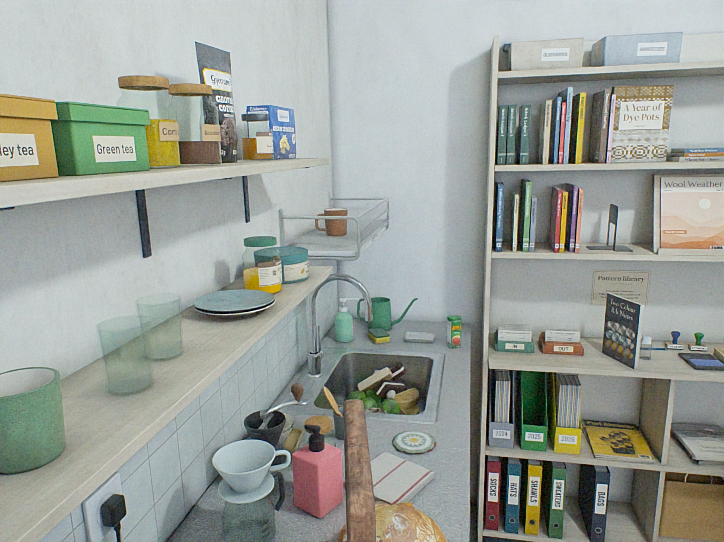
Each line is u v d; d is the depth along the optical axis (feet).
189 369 2.723
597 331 7.438
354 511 1.771
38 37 2.452
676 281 7.092
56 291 2.592
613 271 7.210
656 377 6.289
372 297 8.010
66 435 2.114
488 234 6.649
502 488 7.990
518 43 6.195
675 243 6.393
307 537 3.556
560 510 7.110
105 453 1.981
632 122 6.300
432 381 5.841
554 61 6.163
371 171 7.589
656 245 6.461
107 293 2.957
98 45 2.841
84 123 2.012
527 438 7.047
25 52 2.383
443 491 3.996
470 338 7.857
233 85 4.443
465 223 7.496
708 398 7.351
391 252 7.797
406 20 7.054
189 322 3.469
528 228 6.590
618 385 7.550
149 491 3.344
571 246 6.575
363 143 7.523
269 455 3.523
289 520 3.722
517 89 6.943
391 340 7.126
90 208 2.809
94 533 2.813
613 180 6.964
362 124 7.466
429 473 4.124
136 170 2.314
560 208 6.453
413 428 4.894
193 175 2.462
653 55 5.963
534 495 7.147
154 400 2.393
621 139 6.347
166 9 3.457
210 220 4.105
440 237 7.609
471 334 7.840
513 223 6.705
